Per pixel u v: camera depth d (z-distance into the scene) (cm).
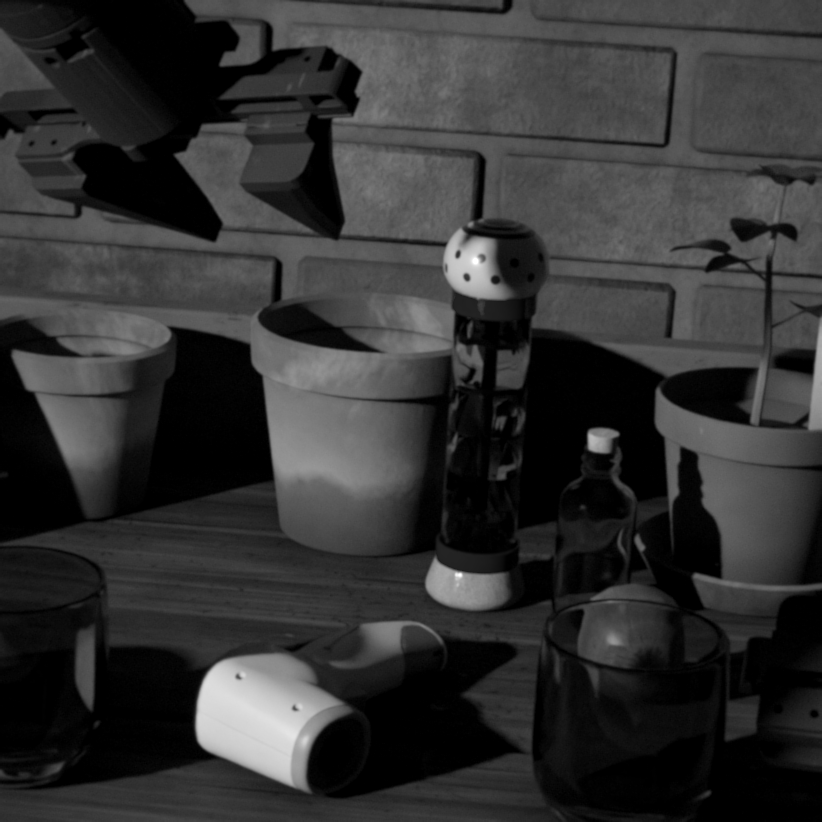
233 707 96.8
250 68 88.4
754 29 134.9
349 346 130.2
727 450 115.8
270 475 136.1
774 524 117.4
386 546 123.6
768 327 120.2
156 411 127.9
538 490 136.0
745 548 118.1
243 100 87.9
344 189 140.2
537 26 136.8
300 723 95.0
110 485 126.6
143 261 143.0
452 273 112.7
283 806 95.6
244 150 140.2
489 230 112.2
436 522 125.2
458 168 139.1
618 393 135.1
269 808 95.4
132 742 100.7
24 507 127.7
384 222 140.5
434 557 124.5
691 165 138.3
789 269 138.7
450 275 112.9
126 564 121.1
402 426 120.6
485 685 108.4
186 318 136.6
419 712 105.1
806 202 137.4
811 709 75.6
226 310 136.9
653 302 140.5
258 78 86.9
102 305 137.0
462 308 113.2
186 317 136.6
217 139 140.2
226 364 137.2
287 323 128.1
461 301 113.2
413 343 129.8
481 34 137.3
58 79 85.2
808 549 118.7
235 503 131.1
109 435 125.2
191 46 86.5
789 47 135.6
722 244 122.3
